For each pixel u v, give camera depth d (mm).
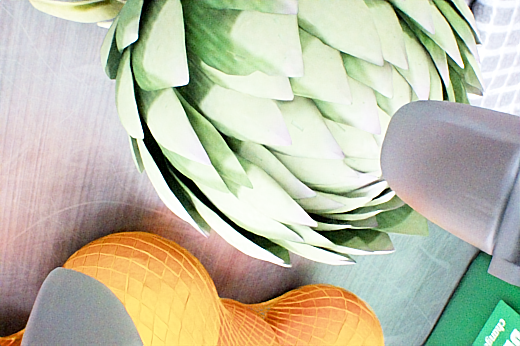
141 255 296
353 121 176
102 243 303
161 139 186
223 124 178
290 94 165
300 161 182
